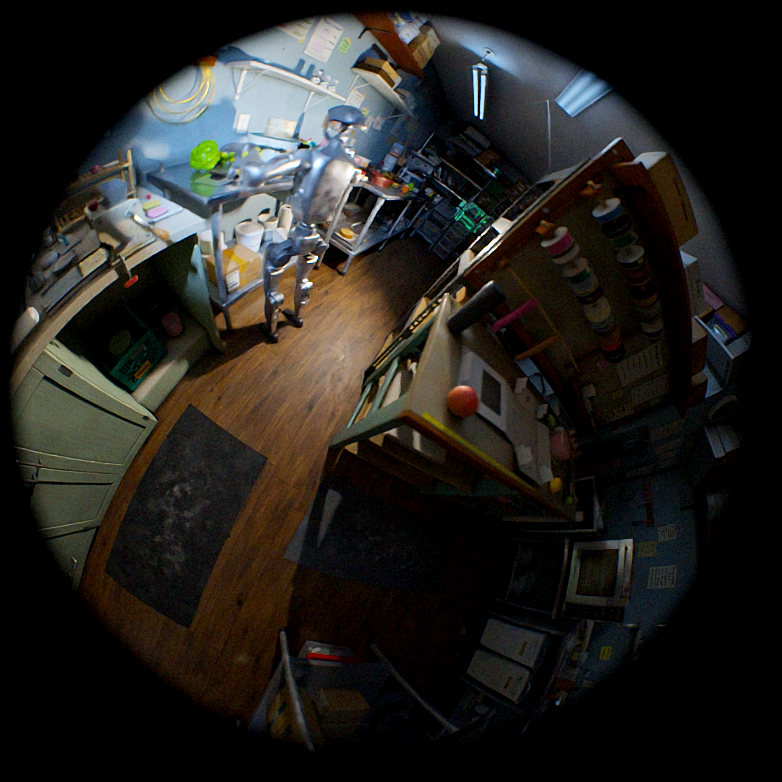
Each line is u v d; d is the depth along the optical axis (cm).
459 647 80.7
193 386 86.1
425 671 60.5
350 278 187.4
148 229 20.7
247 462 88.9
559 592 73.0
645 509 73.2
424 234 300.6
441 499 139.5
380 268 222.5
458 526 136.4
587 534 112.4
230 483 79.7
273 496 89.1
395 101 70.9
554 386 92.0
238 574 60.2
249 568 64.8
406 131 135.8
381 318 184.8
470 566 124.7
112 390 34.6
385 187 120.0
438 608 96.1
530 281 59.6
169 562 42.5
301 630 57.2
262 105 31.9
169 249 44.5
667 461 64.2
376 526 108.4
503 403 61.5
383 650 65.3
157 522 48.6
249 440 94.2
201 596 42.7
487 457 50.0
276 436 103.0
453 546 126.5
